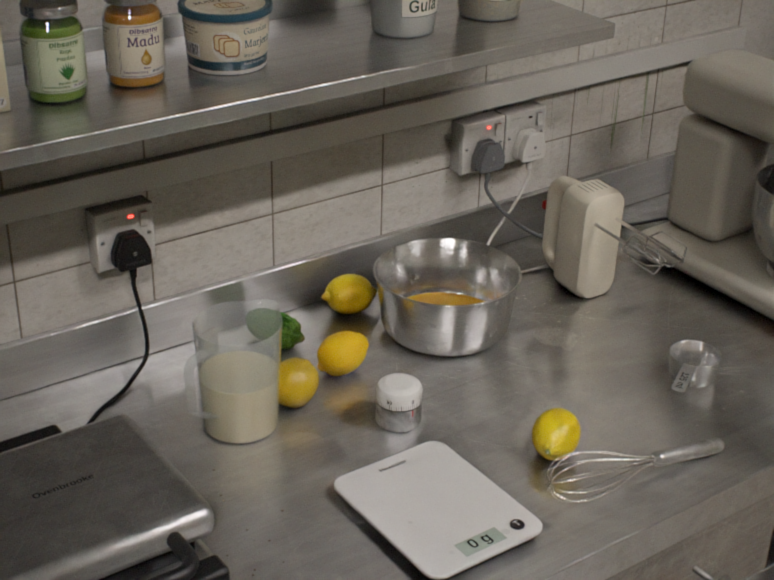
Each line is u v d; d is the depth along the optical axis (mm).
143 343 1865
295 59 1641
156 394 1788
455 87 2048
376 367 1863
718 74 2016
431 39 1727
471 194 2164
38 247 1731
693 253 2103
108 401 1758
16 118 1439
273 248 1965
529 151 2117
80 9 1631
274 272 1953
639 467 1662
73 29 1455
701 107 2057
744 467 1667
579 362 1887
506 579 1468
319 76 1586
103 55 1638
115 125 1427
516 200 2157
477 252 2002
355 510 1572
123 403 1766
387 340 1930
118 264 1747
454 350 1867
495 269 1988
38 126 1419
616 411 1776
